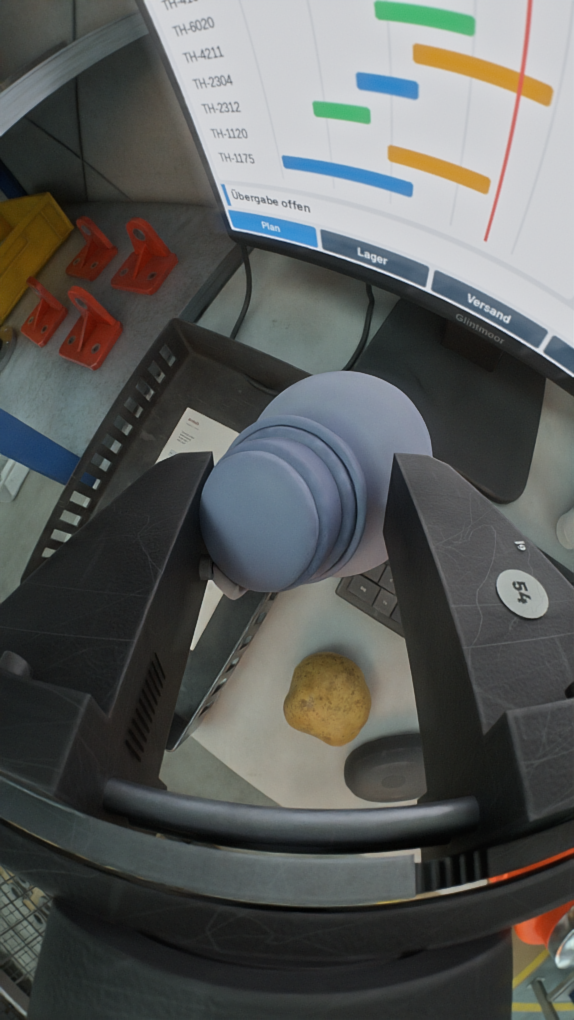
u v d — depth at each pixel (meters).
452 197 0.161
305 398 0.111
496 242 0.168
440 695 0.053
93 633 0.053
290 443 0.082
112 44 0.157
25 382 0.526
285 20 0.097
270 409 0.120
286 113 0.165
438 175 0.153
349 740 0.275
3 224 0.695
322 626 0.337
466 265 0.201
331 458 0.084
